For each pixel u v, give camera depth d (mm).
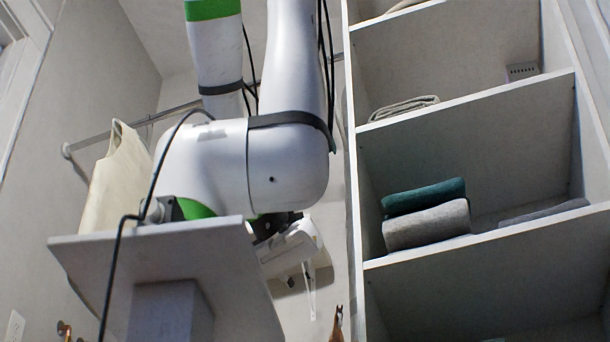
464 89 1893
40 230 2057
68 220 2230
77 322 2177
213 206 873
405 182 1661
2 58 2147
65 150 2262
